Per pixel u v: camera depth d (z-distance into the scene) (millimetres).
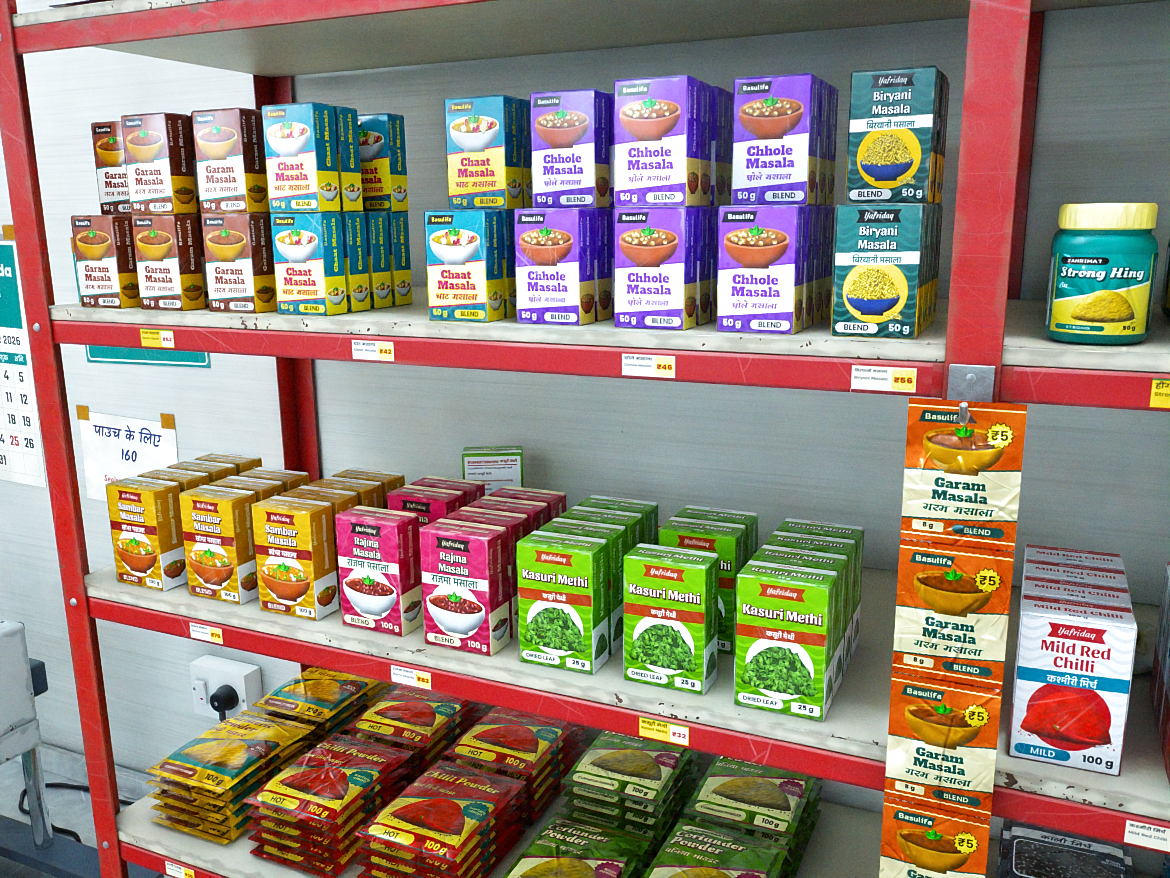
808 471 1120
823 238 785
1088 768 698
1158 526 983
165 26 872
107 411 1578
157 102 1405
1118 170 935
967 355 649
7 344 1643
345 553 942
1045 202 966
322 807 1055
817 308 787
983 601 644
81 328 994
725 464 1160
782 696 778
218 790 1097
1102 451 990
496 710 1251
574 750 1255
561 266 785
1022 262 979
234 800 1123
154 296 971
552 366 781
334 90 1278
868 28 1000
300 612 979
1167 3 893
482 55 1145
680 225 735
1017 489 623
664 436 1185
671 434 1181
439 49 1101
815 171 743
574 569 837
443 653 898
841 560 800
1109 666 678
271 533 972
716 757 1150
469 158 838
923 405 636
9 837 1544
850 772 746
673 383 1166
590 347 764
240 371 1444
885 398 1068
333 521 990
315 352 876
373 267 946
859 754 742
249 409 1452
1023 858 953
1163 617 770
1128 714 776
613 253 840
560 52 1130
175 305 961
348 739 1202
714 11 911
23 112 999
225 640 1000
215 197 917
